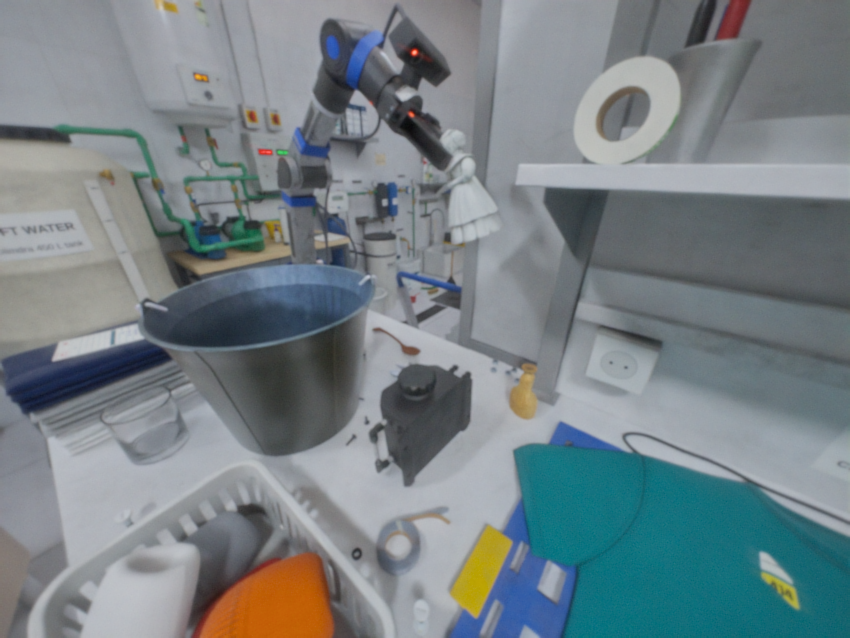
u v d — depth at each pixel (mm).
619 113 389
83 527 384
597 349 491
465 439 512
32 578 951
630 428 537
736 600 310
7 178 1027
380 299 2680
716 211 433
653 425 523
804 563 339
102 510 403
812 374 364
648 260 504
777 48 353
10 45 1335
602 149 257
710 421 467
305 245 725
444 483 441
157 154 1802
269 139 2141
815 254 391
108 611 217
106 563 288
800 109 359
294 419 436
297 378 396
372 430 398
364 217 3144
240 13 1916
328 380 435
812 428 398
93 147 1603
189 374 385
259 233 1950
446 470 460
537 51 495
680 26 393
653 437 512
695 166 206
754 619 297
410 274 1108
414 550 355
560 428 519
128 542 299
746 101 381
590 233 459
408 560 344
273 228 2307
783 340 385
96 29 1501
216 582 295
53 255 1153
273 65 2131
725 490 416
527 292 659
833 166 172
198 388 406
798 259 402
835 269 385
